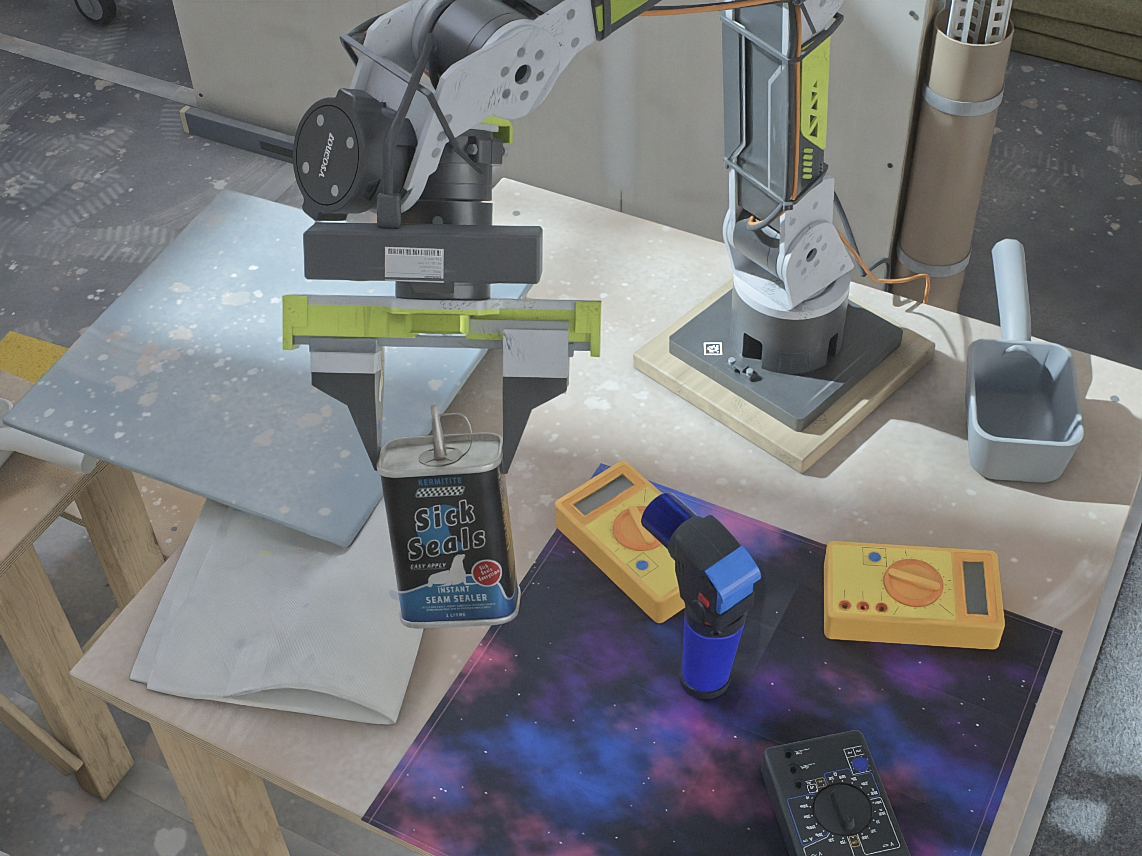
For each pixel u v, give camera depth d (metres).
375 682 1.041
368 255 0.784
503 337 0.866
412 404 1.208
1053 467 1.159
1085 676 1.971
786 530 1.156
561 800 1.002
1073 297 2.484
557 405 1.257
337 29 2.587
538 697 1.059
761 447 1.214
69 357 1.259
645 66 2.327
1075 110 2.848
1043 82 2.915
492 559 0.897
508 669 1.076
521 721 1.046
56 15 3.203
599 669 1.073
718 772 1.013
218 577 1.136
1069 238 2.588
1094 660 1.988
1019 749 1.017
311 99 2.738
